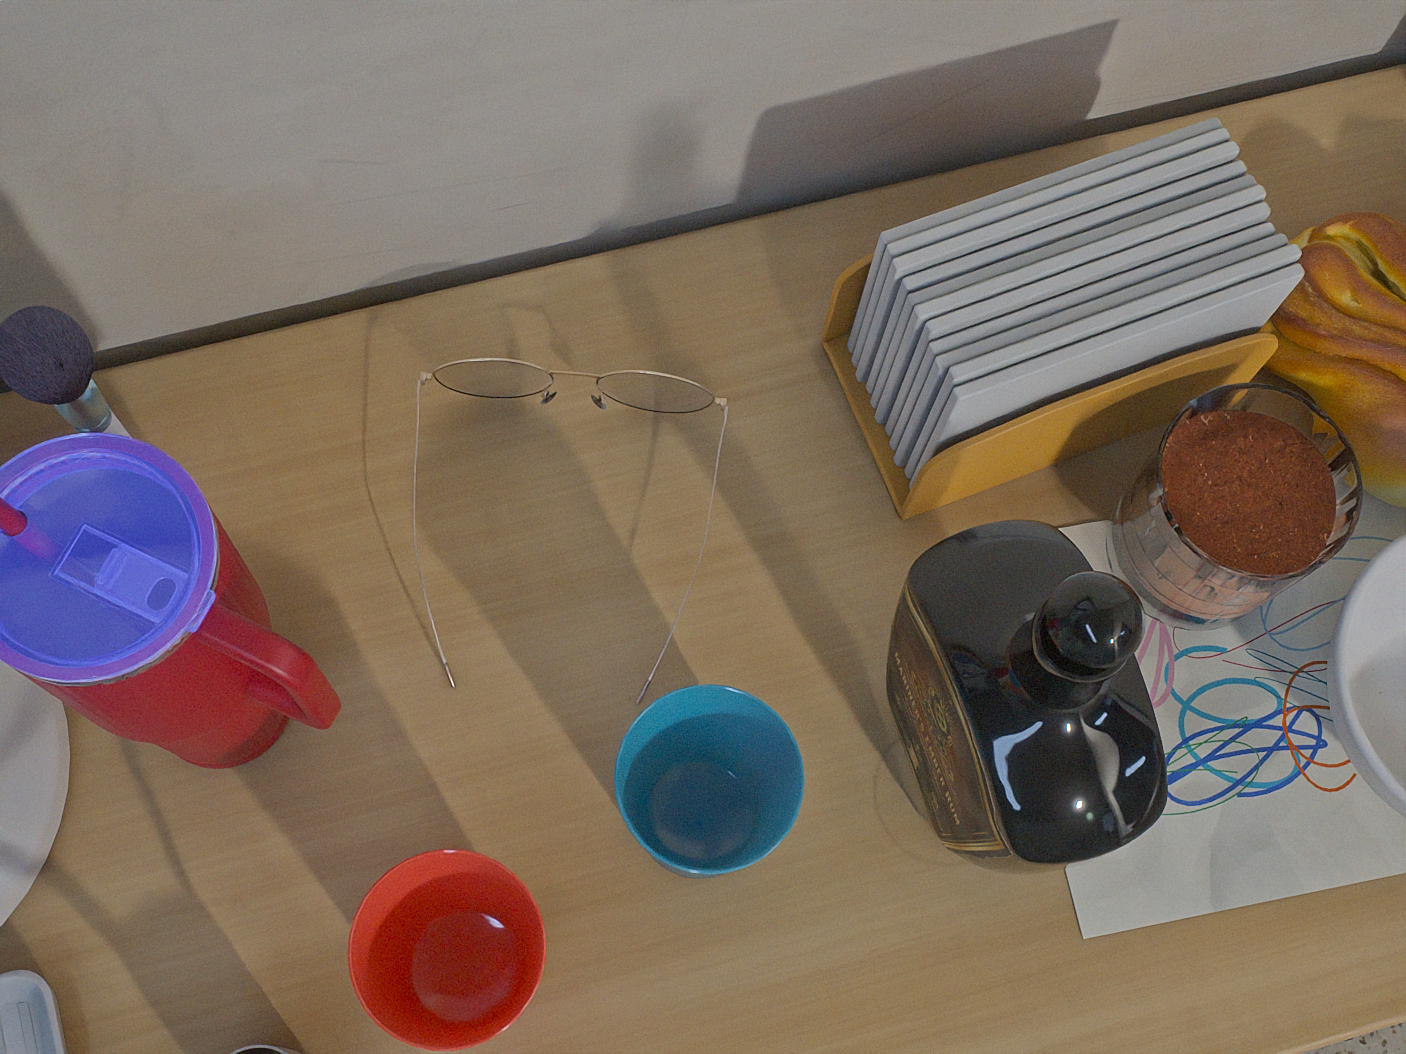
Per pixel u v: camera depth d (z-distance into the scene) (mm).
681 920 744
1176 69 852
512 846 750
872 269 741
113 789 750
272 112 679
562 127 747
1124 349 714
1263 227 723
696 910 745
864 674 779
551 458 803
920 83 796
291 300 824
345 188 745
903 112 817
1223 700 781
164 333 820
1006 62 800
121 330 806
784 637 782
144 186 702
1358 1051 1483
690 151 796
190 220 735
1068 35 793
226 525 787
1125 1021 739
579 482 800
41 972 727
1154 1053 736
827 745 769
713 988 736
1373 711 772
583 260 833
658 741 721
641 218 844
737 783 760
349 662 771
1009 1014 738
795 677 777
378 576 783
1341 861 762
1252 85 891
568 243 847
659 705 681
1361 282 799
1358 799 770
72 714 759
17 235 710
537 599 783
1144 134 866
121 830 745
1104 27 795
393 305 822
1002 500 806
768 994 736
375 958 680
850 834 758
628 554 791
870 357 786
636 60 715
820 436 812
